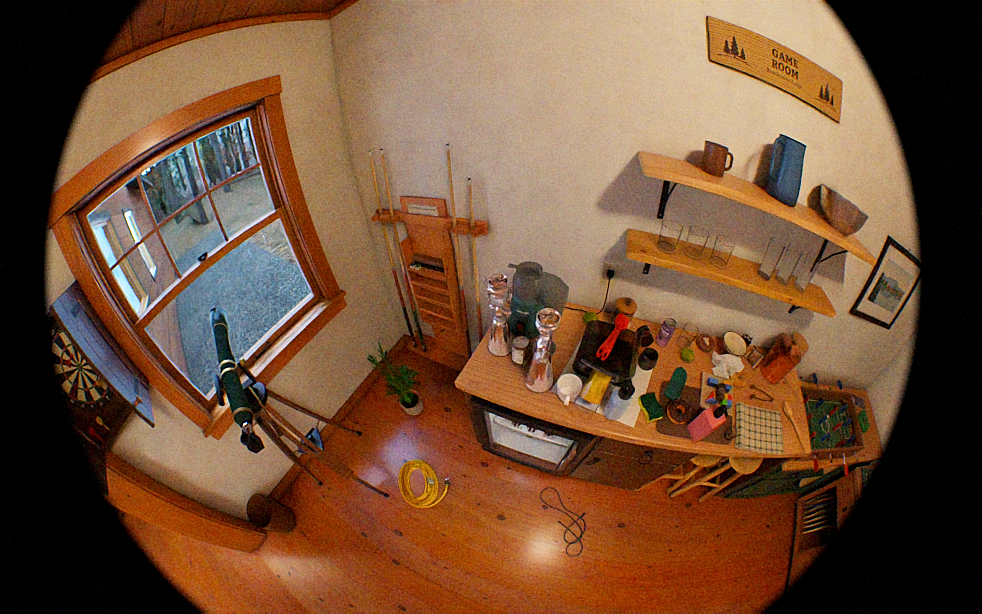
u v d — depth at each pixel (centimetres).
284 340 122.2
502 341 102.0
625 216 92.0
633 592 54.1
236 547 51.7
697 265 70.9
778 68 27.4
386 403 183.0
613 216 94.5
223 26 38.1
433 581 77.9
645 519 93.5
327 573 69.5
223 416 79.0
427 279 162.0
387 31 83.1
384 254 174.6
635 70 60.0
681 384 80.8
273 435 87.2
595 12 52.7
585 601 58.1
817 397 51.7
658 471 80.7
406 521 110.9
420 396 174.1
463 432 163.5
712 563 46.7
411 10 73.4
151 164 41.6
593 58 64.1
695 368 85.3
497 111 91.0
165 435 44.6
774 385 63.7
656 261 76.5
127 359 32.1
